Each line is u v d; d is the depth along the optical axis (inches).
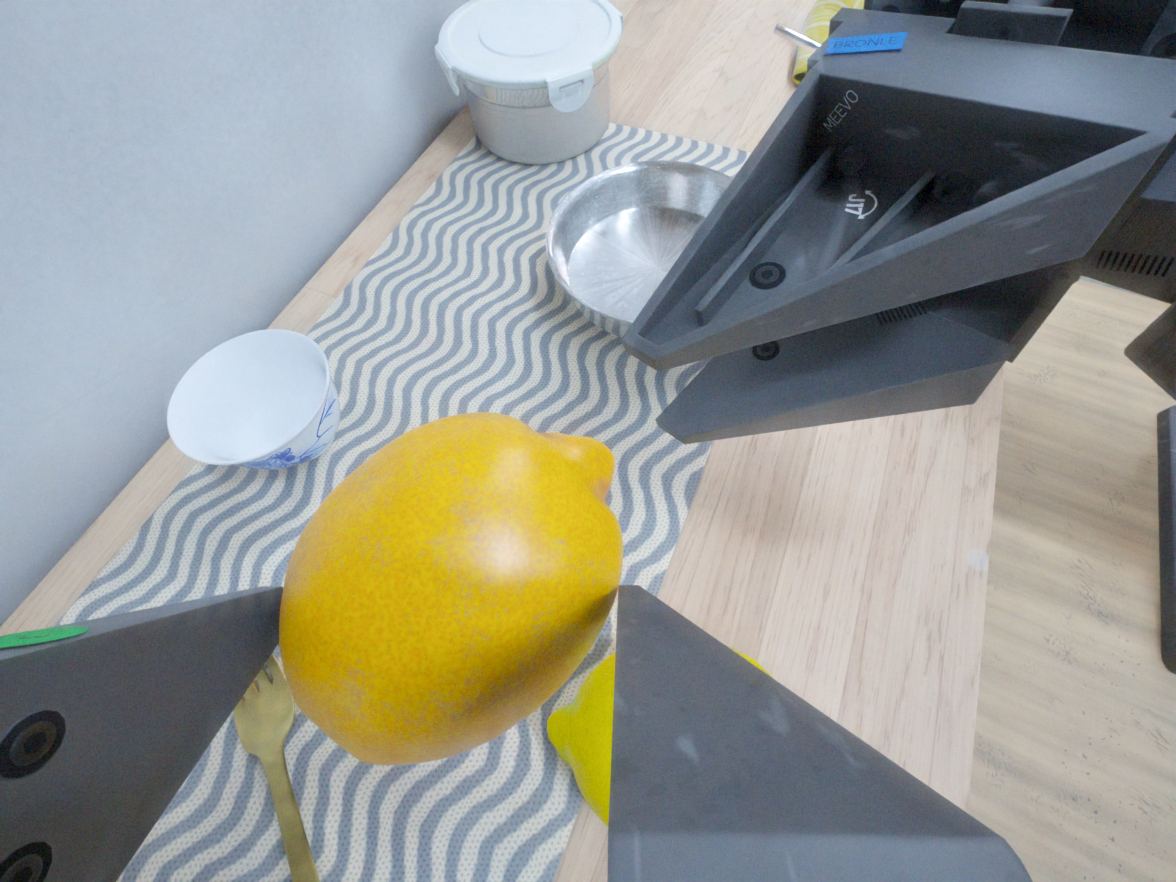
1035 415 14.09
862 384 5.51
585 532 4.30
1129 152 3.17
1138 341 5.13
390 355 13.20
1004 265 3.90
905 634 9.75
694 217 14.45
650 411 12.15
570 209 13.48
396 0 14.76
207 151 11.50
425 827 8.58
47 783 2.84
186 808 8.84
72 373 10.55
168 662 3.61
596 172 16.25
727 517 10.94
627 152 16.65
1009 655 11.38
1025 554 12.37
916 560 10.38
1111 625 11.58
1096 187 3.33
